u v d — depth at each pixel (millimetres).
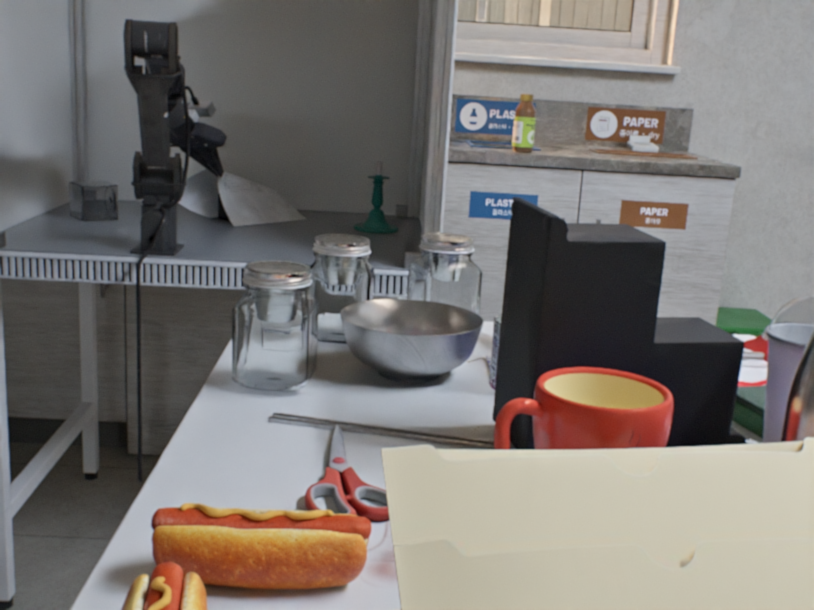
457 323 1192
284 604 643
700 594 515
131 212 2219
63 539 2210
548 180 2517
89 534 2240
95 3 2276
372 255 1886
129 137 2356
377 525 763
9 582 1910
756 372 1242
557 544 529
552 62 2855
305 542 646
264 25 2306
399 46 2332
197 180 2176
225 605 638
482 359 1225
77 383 2624
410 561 512
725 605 513
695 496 563
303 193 2409
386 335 1059
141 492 795
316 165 2393
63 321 2580
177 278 1731
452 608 495
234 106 2349
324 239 1232
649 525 546
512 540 527
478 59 2848
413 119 2347
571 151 2675
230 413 984
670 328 949
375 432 949
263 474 844
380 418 996
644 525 545
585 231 897
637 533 541
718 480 573
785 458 595
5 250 1734
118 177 2378
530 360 888
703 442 940
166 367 2618
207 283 1738
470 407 1046
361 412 1010
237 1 2290
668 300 2604
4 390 1834
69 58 2273
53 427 2726
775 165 2994
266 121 2361
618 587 509
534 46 2958
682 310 2611
